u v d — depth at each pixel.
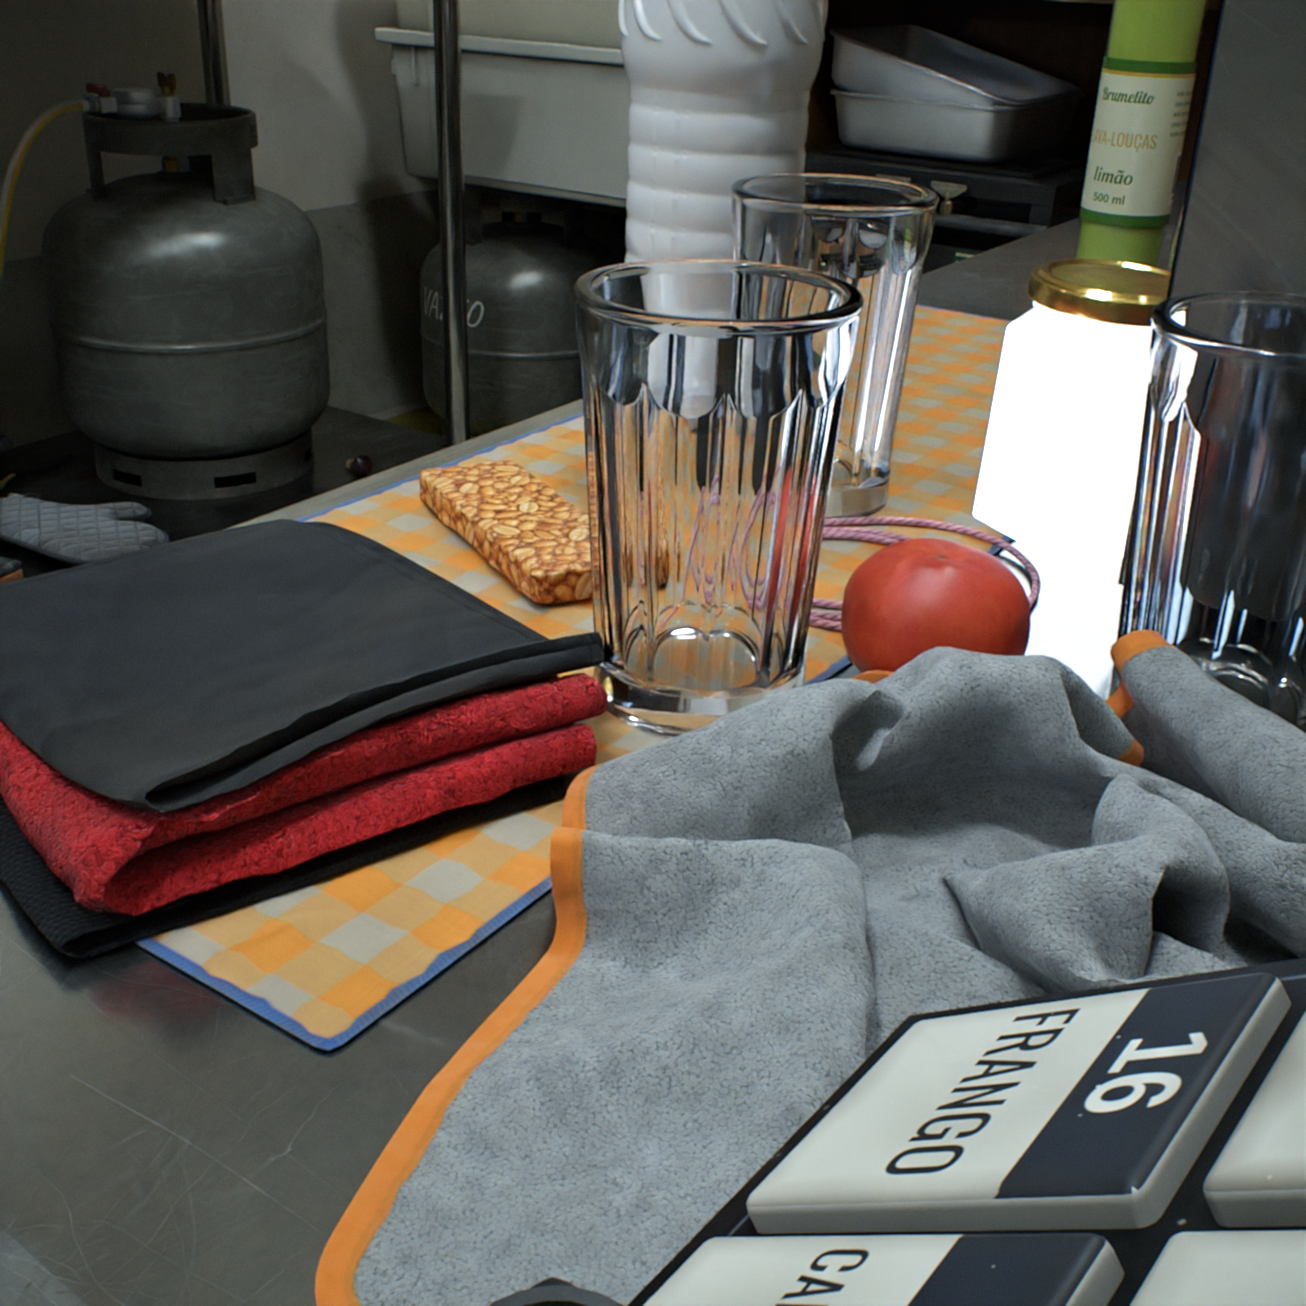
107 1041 0.320
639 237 0.643
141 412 2.002
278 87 2.623
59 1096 0.305
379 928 0.357
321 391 2.149
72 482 2.137
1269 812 0.364
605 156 2.376
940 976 0.332
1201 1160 0.128
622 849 0.345
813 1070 0.291
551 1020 0.326
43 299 2.349
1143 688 0.404
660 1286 0.153
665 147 0.618
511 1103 0.299
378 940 0.352
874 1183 0.144
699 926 0.341
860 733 0.387
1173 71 1.002
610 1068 0.303
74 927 0.342
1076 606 0.544
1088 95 2.246
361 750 0.377
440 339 2.659
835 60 2.079
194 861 0.356
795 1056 0.295
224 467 2.084
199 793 0.351
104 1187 0.283
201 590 0.472
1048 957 0.308
